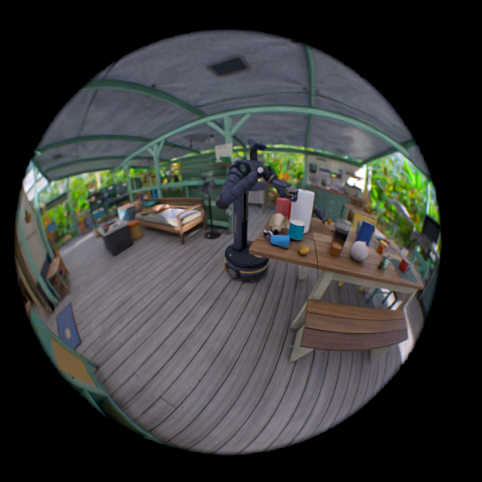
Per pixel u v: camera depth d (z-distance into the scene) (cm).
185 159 232.9
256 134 257.8
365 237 52.0
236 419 25.8
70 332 43.8
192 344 82.6
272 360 67.7
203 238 240.6
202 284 143.3
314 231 84.4
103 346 56.9
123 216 341.7
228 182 83.0
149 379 47.6
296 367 57.8
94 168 291.1
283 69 38.3
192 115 167.5
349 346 32.3
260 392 45.5
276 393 42.3
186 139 278.8
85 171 273.4
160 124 174.8
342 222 54.4
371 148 105.5
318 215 92.8
